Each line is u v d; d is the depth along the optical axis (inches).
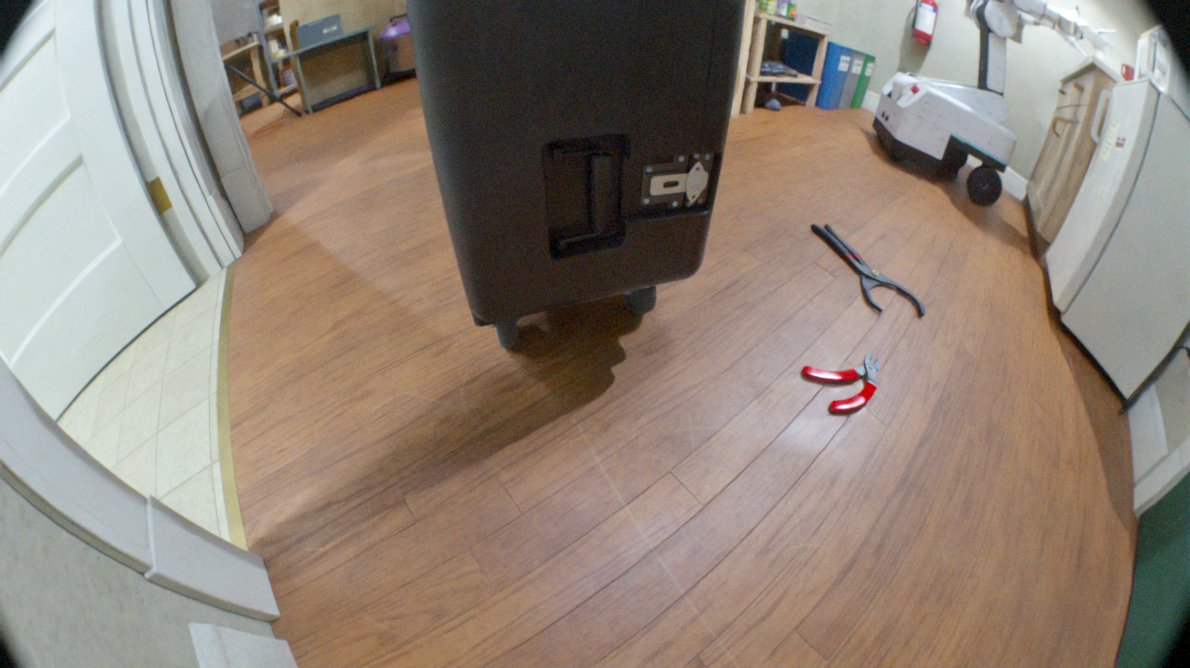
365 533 14.83
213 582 8.66
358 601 12.76
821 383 20.32
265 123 80.76
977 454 16.36
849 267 27.79
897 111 44.24
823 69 61.61
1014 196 54.33
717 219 31.46
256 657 8.31
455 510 15.90
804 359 21.48
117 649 2.72
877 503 15.42
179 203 22.03
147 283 21.88
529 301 15.65
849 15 65.97
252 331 23.12
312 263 28.29
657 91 10.91
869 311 24.39
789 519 15.41
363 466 17.01
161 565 6.40
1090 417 16.35
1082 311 20.22
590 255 15.02
